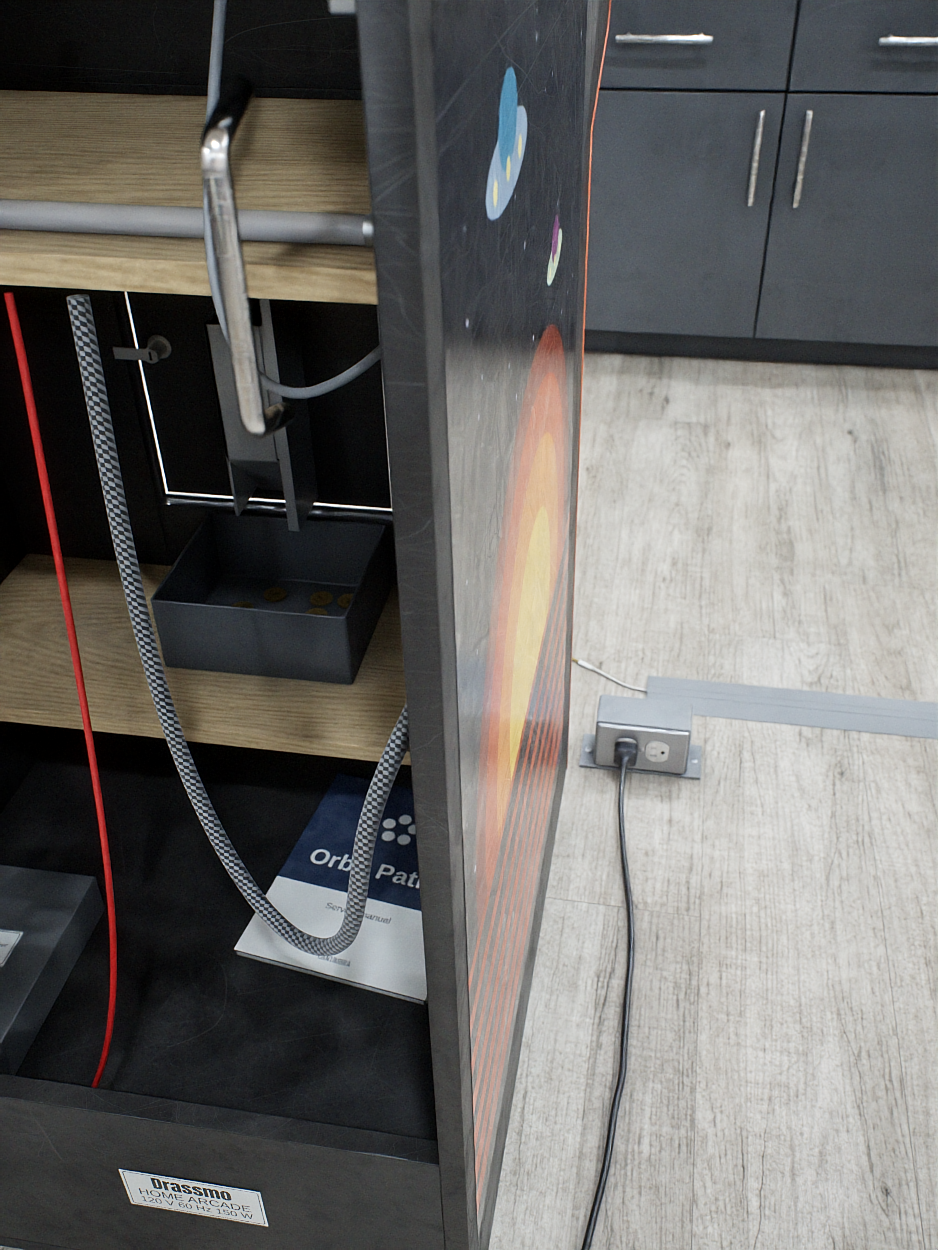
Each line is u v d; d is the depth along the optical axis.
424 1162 0.803
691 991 1.260
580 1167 1.108
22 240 0.640
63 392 1.245
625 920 1.336
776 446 2.218
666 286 2.403
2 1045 1.081
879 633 1.752
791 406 2.348
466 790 0.640
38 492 1.330
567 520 1.141
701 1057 1.197
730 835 1.437
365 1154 0.809
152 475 1.293
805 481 2.112
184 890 1.283
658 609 1.811
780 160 2.223
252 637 1.165
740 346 2.512
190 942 1.228
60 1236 0.971
